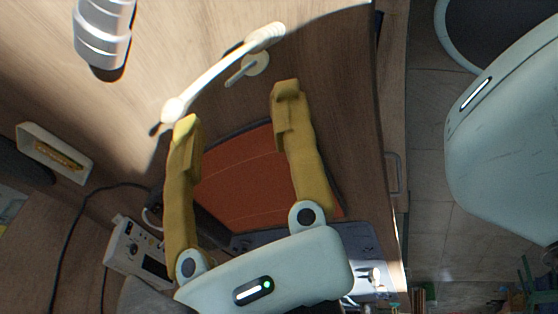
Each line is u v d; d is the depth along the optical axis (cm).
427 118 74.1
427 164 100.7
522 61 7.5
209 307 5.5
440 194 125.1
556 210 18.2
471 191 15.8
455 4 20.3
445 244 189.0
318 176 9.0
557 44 5.6
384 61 37.6
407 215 114.8
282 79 7.8
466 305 431.8
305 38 5.2
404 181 91.1
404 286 60.2
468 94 11.5
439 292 333.3
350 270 9.4
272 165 15.1
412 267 233.6
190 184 5.1
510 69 8.2
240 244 26.5
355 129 15.0
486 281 294.7
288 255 7.5
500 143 11.3
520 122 9.8
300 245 7.8
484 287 321.4
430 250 198.1
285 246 7.4
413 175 107.5
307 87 9.6
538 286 284.3
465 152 12.4
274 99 6.3
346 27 5.6
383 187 23.2
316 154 8.7
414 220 150.0
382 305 79.9
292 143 7.8
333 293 8.8
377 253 38.7
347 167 19.3
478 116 10.6
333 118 13.3
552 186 15.1
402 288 61.8
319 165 8.9
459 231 169.3
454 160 13.3
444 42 32.7
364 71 9.8
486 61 38.9
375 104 13.4
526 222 20.2
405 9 21.3
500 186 15.3
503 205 17.6
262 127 10.7
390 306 82.3
